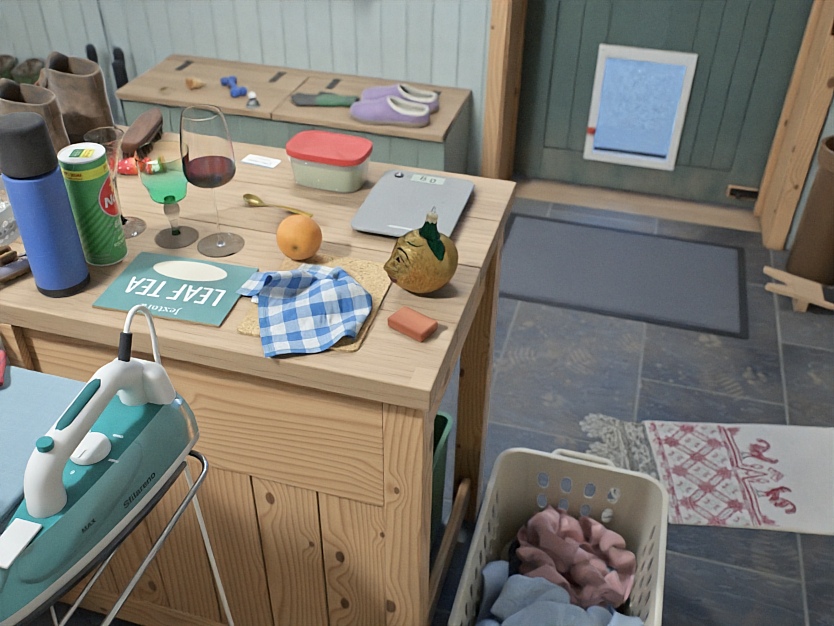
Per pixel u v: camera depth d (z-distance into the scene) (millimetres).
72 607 813
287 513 1354
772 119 3019
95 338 1207
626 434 2253
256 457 1290
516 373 2451
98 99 1554
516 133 3329
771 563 1924
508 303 2732
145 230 1391
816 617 1813
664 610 1823
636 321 2662
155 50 3280
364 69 3077
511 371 2458
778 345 2571
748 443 2230
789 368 2484
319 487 1289
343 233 1390
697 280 2839
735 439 2241
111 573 1630
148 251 1339
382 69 3060
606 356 2519
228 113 2902
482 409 1788
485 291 1608
